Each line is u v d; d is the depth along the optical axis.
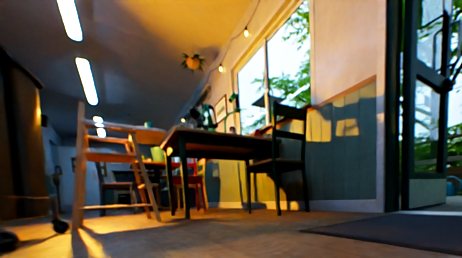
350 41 1.575
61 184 6.500
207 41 3.136
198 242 0.792
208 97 3.908
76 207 1.448
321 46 1.785
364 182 1.560
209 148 2.320
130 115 5.533
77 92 4.390
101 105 4.988
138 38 3.031
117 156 1.651
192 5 2.566
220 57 3.358
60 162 6.433
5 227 2.001
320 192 1.905
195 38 3.070
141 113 5.509
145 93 4.520
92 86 4.084
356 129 1.579
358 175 1.593
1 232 0.838
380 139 1.443
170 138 1.882
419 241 0.615
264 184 2.629
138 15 2.672
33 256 0.726
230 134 1.902
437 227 0.812
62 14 2.634
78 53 3.289
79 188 1.460
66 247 0.849
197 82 4.188
